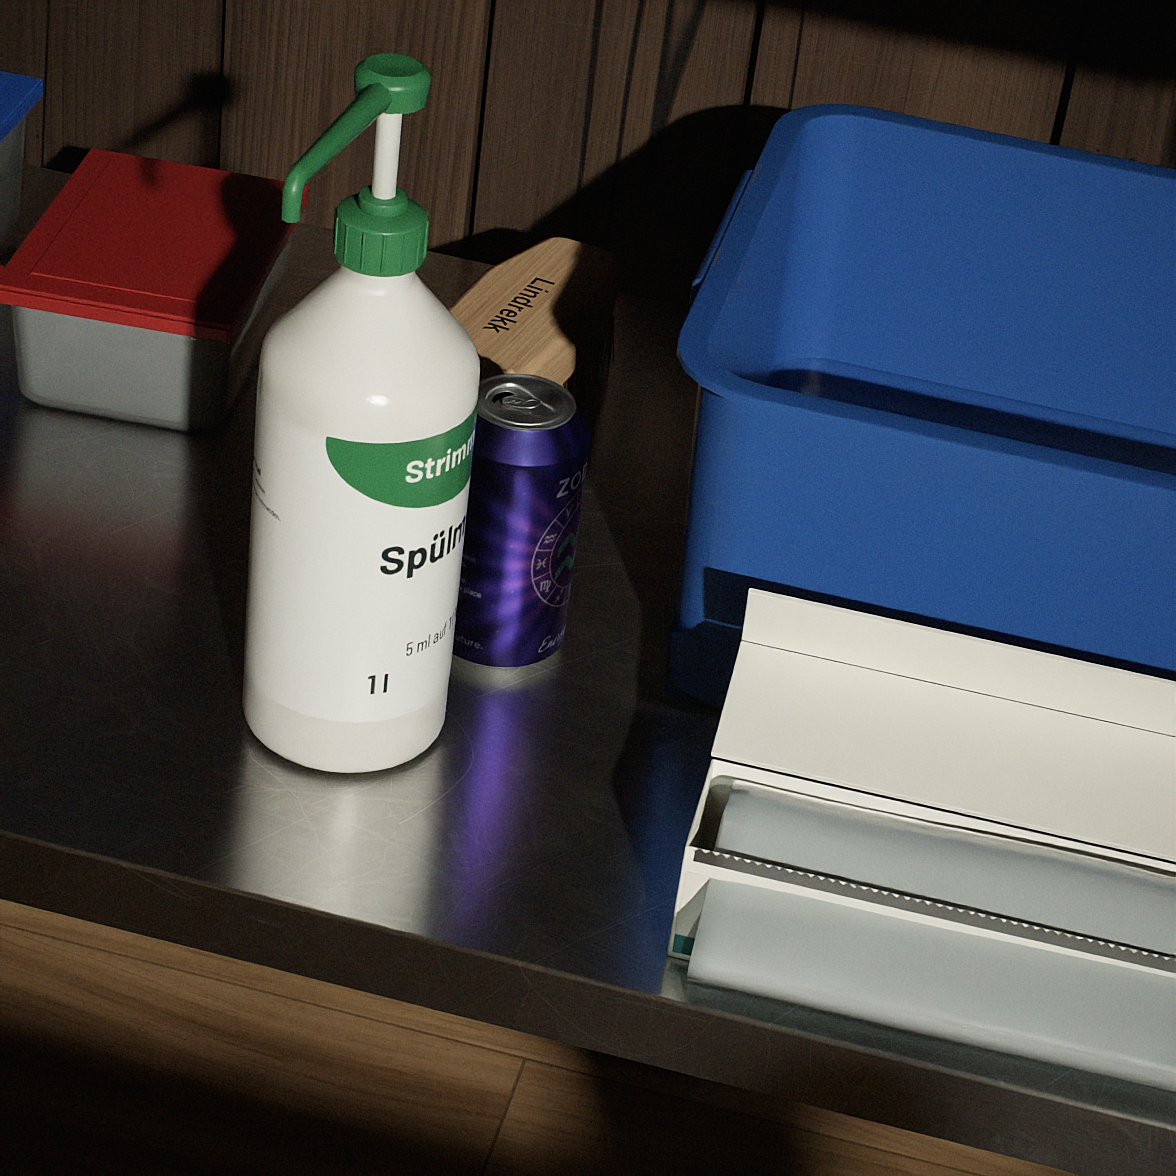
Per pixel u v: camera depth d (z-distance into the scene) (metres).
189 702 1.133
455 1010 1.045
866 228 1.323
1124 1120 0.994
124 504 1.250
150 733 1.113
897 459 1.072
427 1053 1.335
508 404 1.127
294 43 1.500
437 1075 1.323
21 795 1.072
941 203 1.307
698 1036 1.022
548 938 1.037
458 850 1.074
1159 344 1.317
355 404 1.004
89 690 1.132
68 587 1.191
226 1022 1.337
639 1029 1.027
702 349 1.089
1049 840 1.036
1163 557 1.068
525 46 1.468
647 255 1.518
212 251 1.312
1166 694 1.050
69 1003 1.336
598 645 1.200
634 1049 1.033
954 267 1.322
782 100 1.451
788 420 1.074
